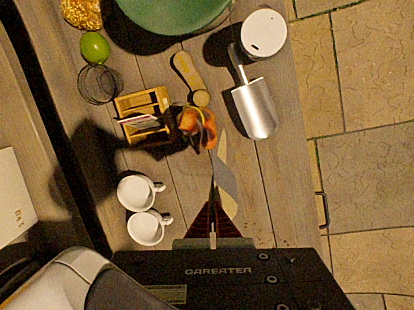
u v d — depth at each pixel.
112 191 0.713
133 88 0.645
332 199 1.519
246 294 0.136
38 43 0.553
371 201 1.478
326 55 1.302
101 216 0.652
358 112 1.353
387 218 1.490
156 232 0.745
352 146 1.409
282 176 0.641
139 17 0.410
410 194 1.426
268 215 0.680
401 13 1.198
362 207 1.499
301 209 0.658
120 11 0.596
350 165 1.441
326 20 1.256
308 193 0.642
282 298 0.132
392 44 1.235
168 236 0.760
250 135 0.605
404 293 1.611
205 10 0.391
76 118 0.629
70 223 0.393
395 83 1.280
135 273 0.156
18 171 0.377
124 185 0.703
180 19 0.402
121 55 0.626
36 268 0.363
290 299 0.131
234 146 0.641
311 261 0.160
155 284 0.146
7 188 0.358
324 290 0.136
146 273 0.156
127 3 0.408
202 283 0.146
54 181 0.375
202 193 0.697
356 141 1.398
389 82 1.284
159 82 0.629
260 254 0.168
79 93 0.656
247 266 0.158
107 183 0.699
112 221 0.690
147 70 0.625
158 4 0.401
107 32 0.616
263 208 0.676
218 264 0.161
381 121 1.344
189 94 0.623
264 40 0.435
